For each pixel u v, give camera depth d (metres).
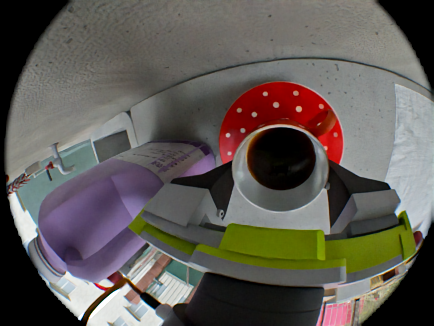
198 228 0.058
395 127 0.073
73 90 0.060
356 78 0.088
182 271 2.149
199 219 0.070
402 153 0.072
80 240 0.060
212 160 0.196
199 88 0.177
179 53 0.090
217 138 0.196
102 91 0.104
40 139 0.086
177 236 0.060
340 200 0.058
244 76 0.148
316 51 0.089
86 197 0.078
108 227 0.095
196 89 0.179
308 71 0.115
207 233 0.055
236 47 0.096
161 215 0.067
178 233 0.057
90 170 0.120
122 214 0.114
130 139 0.297
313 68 0.111
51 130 0.099
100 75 0.069
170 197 0.080
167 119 0.221
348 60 0.087
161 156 0.147
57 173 0.804
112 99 0.151
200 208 0.071
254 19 0.052
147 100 0.225
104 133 0.376
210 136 0.200
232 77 0.154
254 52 0.110
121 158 0.151
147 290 1.533
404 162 0.071
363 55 0.058
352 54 0.068
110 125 0.331
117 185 0.109
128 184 0.109
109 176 0.105
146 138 0.265
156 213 0.069
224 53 0.108
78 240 0.057
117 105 0.200
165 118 0.222
